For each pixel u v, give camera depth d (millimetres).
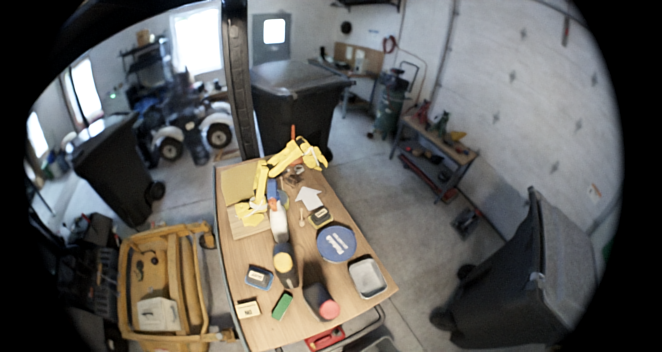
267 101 1415
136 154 1138
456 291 1088
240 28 671
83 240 417
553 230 376
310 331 392
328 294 349
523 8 494
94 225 575
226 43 647
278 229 552
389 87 2340
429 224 1676
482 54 1251
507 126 1267
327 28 3600
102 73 1469
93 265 413
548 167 853
